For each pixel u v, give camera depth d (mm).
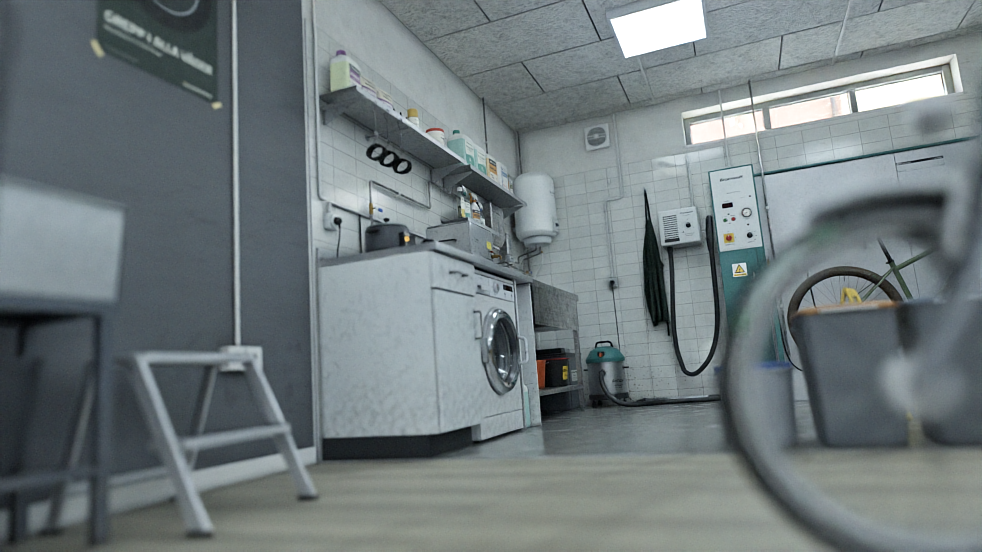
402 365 2658
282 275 2679
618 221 5581
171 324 2130
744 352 891
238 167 2517
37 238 1390
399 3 3835
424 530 1348
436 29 4147
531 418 3740
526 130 5977
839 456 1916
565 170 5835
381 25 3787
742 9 4180
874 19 4436
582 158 5786
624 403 4760
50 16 1875
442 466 2322
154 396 1549
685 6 3975
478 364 2969
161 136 2189
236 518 1633
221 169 2431
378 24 3753
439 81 4491
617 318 5483
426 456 2566
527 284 3850
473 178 4475
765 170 5170
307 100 2993
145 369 1575
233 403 2339
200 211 2308
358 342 2754
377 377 2697
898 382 803
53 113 1845
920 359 798
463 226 3585
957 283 853
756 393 889
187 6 2373
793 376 4213
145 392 1559
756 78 5228
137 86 2125
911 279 4682
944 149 4702
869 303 2050
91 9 2003
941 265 837
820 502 841
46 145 1814
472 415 2834
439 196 4227
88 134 1938
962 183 791
